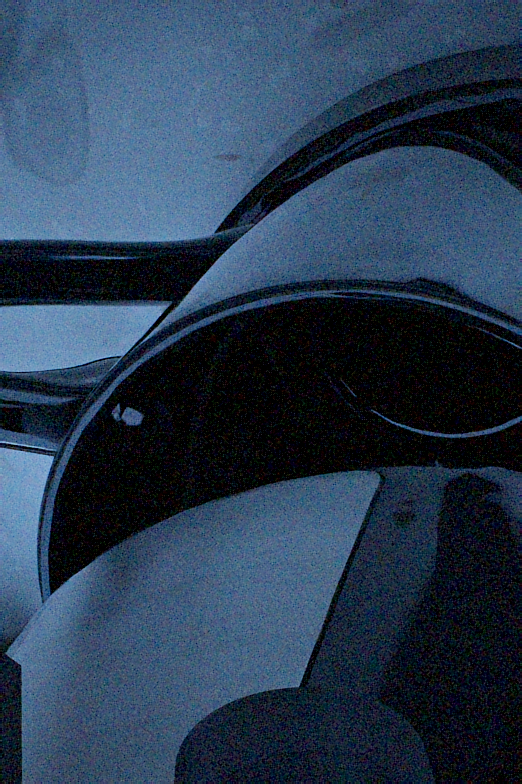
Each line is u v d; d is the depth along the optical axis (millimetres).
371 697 182
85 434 265
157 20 375
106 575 227
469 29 366
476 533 211
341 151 359
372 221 274
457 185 296
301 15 370
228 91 379
